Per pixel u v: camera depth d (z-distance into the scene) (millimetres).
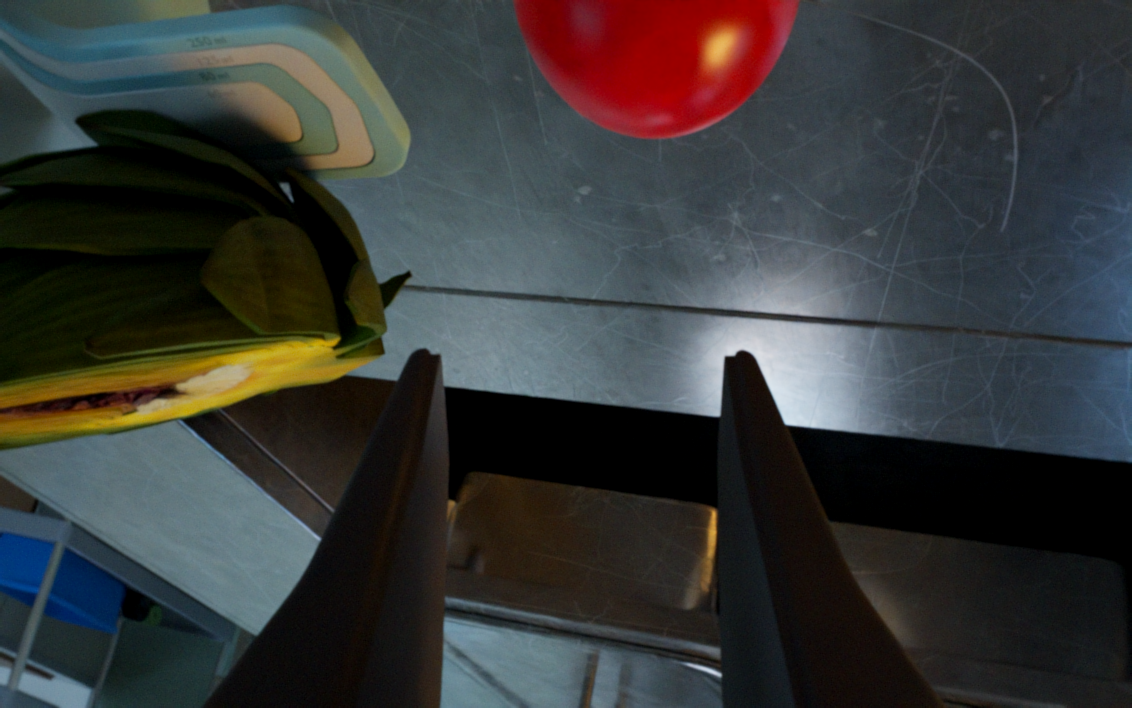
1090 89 231
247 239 197
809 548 88
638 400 417
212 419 611
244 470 640
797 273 319
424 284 383
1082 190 258
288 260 202
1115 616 673
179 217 202
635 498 803
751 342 359
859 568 731
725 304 343
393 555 88
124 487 736
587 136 290
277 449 669
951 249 290
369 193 342
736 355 108
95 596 3005
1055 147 248
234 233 195
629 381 406
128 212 198
